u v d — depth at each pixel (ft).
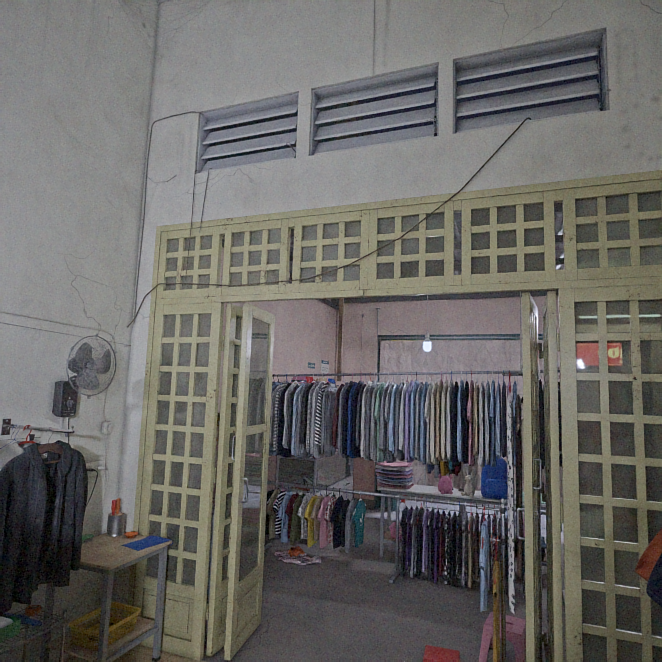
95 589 10.473
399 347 23.481
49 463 8.362
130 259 11.551
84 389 10.268
